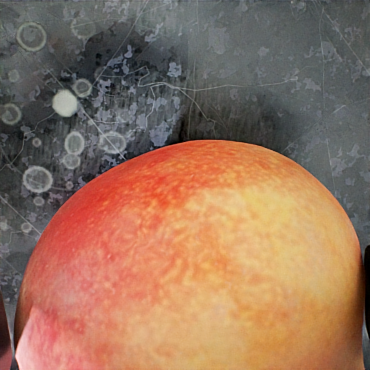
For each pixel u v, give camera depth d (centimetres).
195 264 10.4
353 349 11.7
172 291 10.3
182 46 16.4
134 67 16.5
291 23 16.5
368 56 17.0
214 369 10.2
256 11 16.4
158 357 10.2
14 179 17.0
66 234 11.8
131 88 16.6
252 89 16.9
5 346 12.9
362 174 17.9
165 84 16.7
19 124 16.6
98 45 16.2
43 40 16.1
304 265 10.8
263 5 16.3
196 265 10.4
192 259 10.4
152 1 16.1
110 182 12.5
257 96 17.0
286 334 10.5
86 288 10.7
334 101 17.2
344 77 17.1
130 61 16.4
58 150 16.9
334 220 11.8
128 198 11.5
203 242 10.6
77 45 16.2
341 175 17.8
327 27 16.6
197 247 10.5
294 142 17.4
